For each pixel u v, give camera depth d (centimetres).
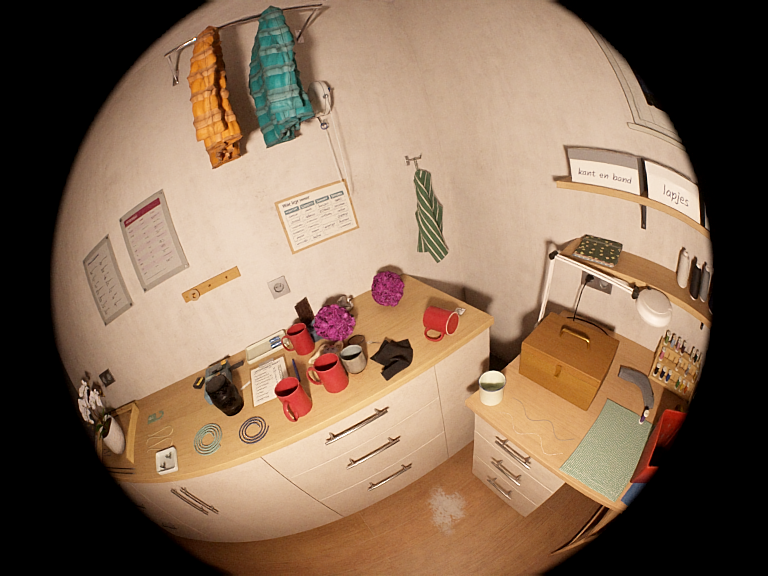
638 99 27.5
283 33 38.3
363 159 110.6
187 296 89.1
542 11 29.5
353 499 90.4
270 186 95.8
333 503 85.3
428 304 106.9
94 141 34.3
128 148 55.5
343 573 62.9
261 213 97.3
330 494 82.0
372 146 110.5
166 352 89.4
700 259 24.1
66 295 43.7
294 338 92.2
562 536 45.9
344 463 78.8
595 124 52.5
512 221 109.5
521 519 73.4
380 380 76.4
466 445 128.5
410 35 94.3
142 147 60.4
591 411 54.9
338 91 94.5
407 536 84.9
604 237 70.4
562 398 64.4
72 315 48.8
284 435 63.4
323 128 90.9
